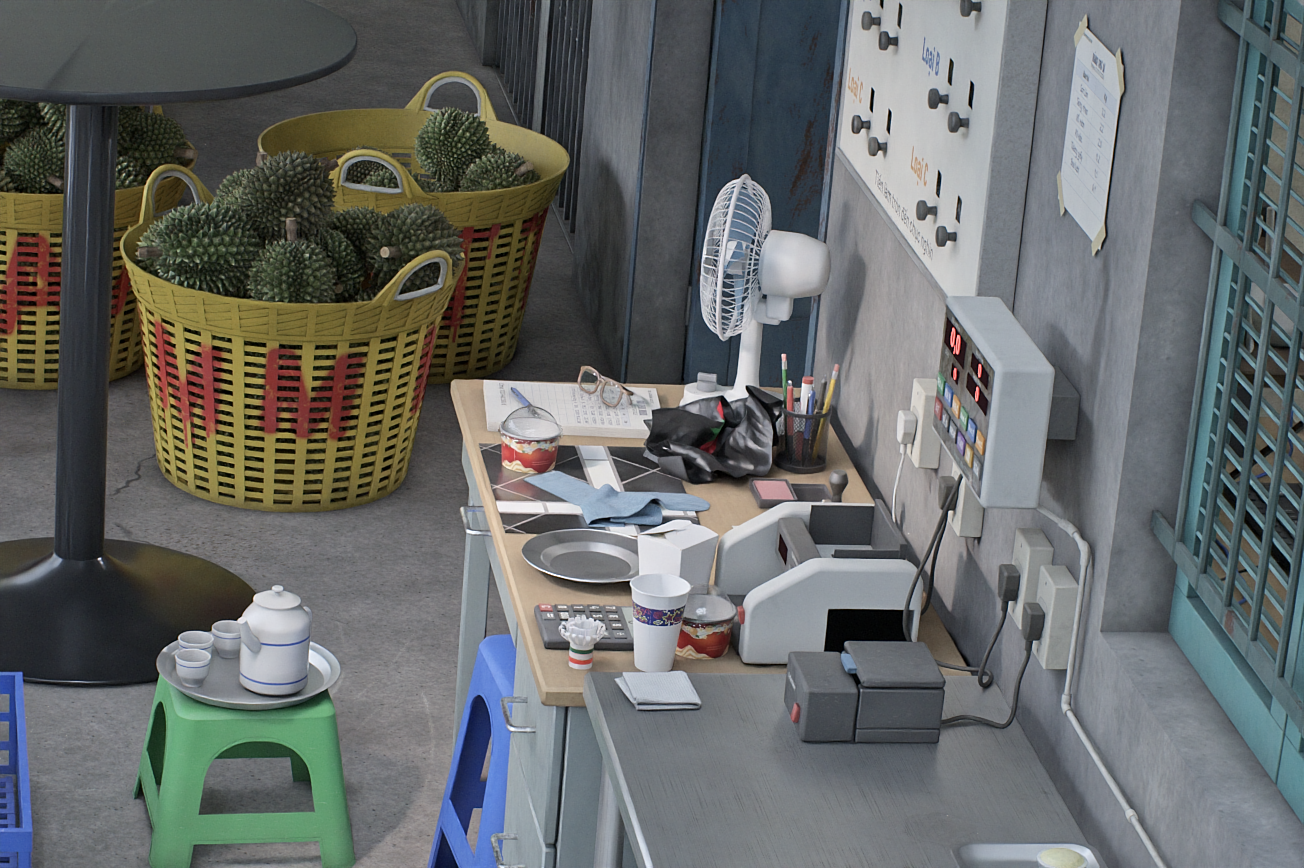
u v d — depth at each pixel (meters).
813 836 4.312
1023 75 4.779
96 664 6.505
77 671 6.480
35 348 7.878
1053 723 4.653
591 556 5.227
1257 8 4.174
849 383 5.884
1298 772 3.981
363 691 6.553
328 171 7.303
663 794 4.390
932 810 4.405
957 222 5.006
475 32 11.164
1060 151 4.682
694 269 8.024
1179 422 4.375
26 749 5.742
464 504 7.479
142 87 6.013
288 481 7.509
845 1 5.949
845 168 5.947
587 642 4.827
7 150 7.917
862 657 4.609
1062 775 4.605
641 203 7.974
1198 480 4.363
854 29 5.672
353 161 7.868
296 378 7.230
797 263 5.717
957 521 5.034
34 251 7.765
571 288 8.925
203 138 9.964
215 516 7.305
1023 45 4.764
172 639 6.619
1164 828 4.178
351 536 7.261
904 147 5.326
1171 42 4.219
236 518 7.304
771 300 5.774
